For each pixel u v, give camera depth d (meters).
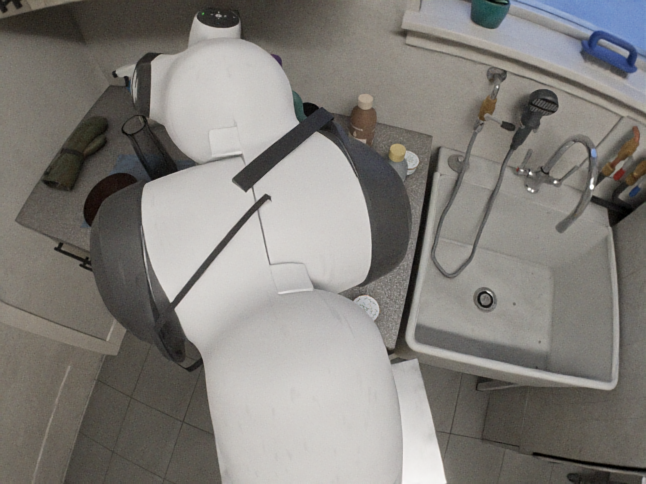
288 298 0.163
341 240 0.195
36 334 1.080
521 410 1.115
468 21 0.617
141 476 1.289
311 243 0.188
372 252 0.208
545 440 0.895
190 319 0.167
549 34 0.619
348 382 0.133
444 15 0.624
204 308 0.167
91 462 1.298
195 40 0.468
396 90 0.843
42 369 1.134
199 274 0.162
